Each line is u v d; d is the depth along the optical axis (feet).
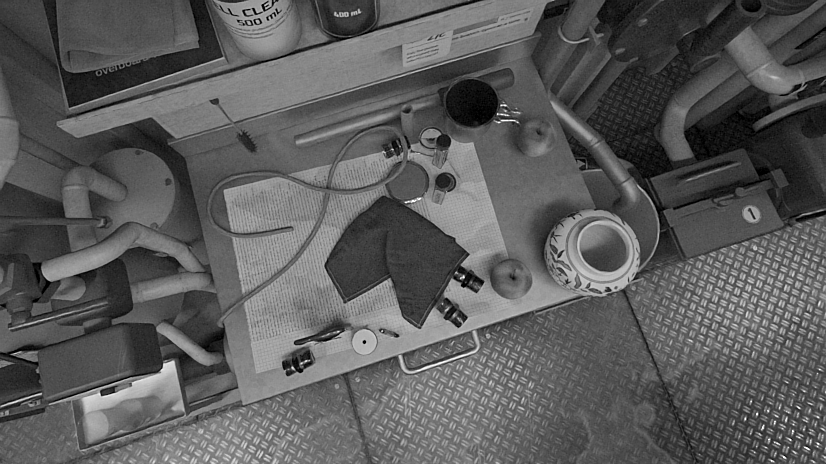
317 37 1.524
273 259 2.462
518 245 2.472
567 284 2.219
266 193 2.541
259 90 2.220
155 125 3.854
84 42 1.393
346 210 2.517
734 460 4.886
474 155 2.581
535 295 2.415
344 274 2.433
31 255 2.561
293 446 4.942
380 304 2.407
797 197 4.001
